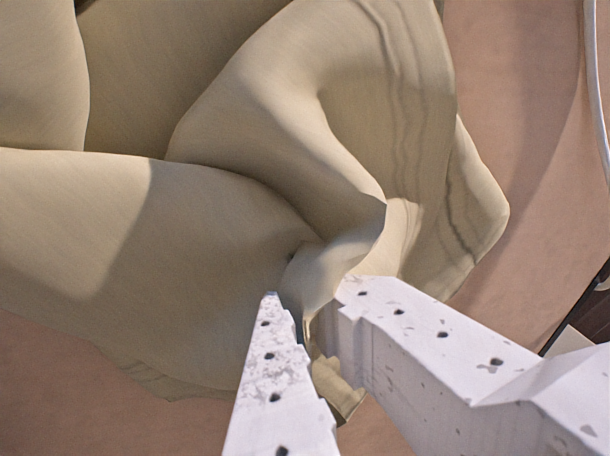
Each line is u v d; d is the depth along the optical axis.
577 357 0.060
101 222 0.086
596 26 0.152
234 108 0.086
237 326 0.117
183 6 0.088
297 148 0.087
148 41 0.089
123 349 0.111
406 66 0.101
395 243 0.125
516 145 0.163
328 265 0.091
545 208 0.181
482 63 0.144
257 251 0.108
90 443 0.161
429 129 0.118
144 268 0.098
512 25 0.142
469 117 0.152
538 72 0.152
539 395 0.052
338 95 0.100
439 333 0.079
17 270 0.082
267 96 0.084
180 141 0.095
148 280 0.100
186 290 0.109
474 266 0.169
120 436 0.164
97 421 0.158
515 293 0.198
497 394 0.062
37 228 0.080
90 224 0.085
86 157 0.083
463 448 0.067
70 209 0.082
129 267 0.095
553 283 0.202
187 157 0.097
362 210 0.097
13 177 0.075
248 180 0.102
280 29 0.087
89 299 0.094
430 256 0.163
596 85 0.157
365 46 0.094
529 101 0.156
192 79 0.098
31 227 0.079
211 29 0.092
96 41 0.087
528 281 0.197
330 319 0.097
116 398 0.157
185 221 0.096
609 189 0.174
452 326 0.080
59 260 0.085
